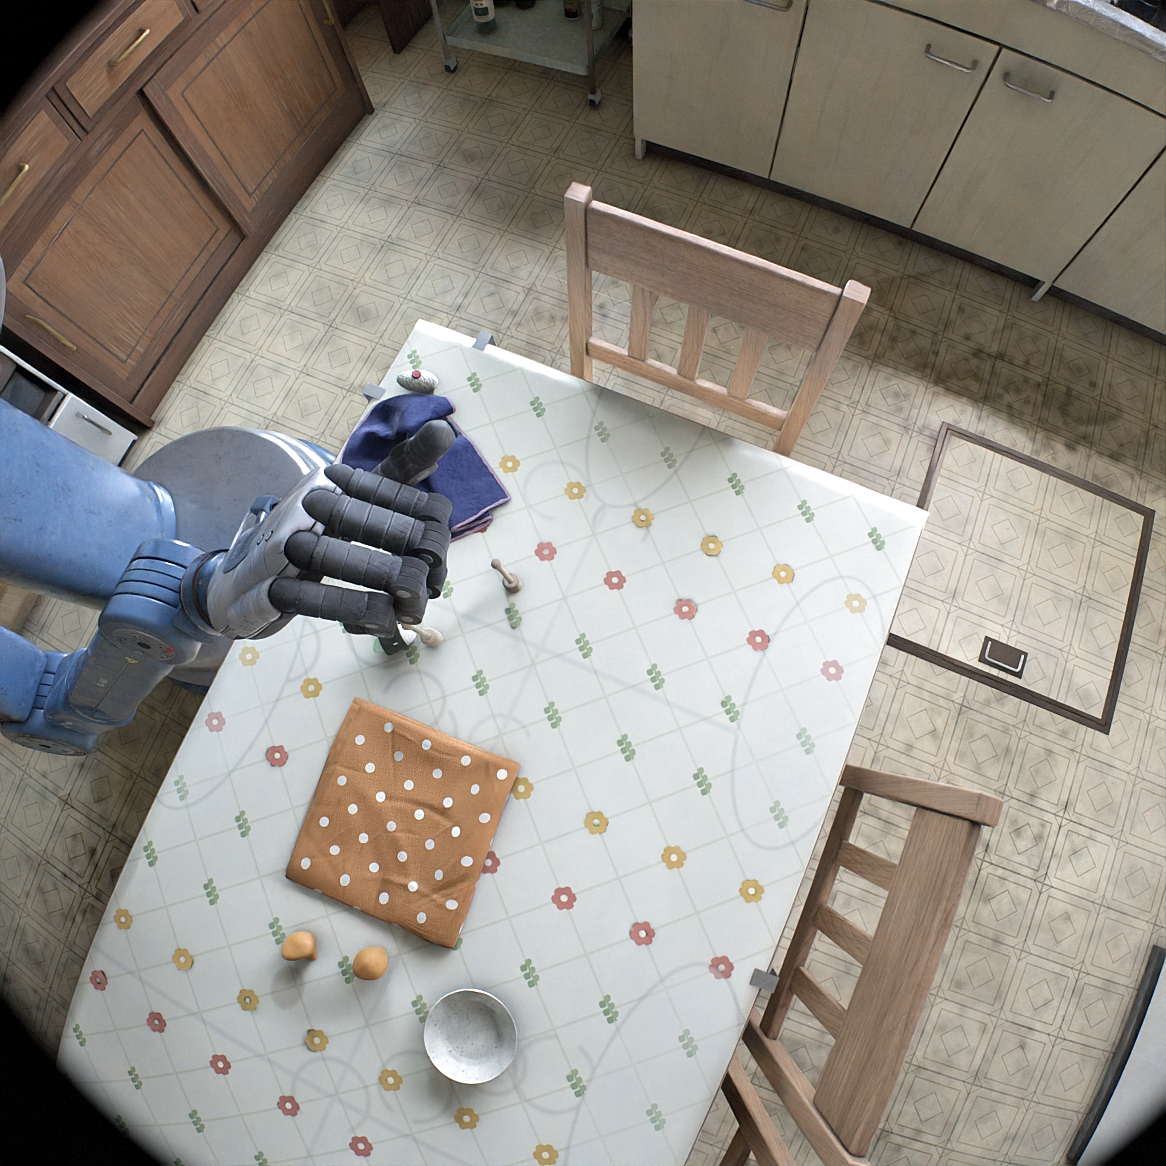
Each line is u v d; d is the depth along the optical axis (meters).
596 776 0.766
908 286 1.755
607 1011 0.698
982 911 1.344
